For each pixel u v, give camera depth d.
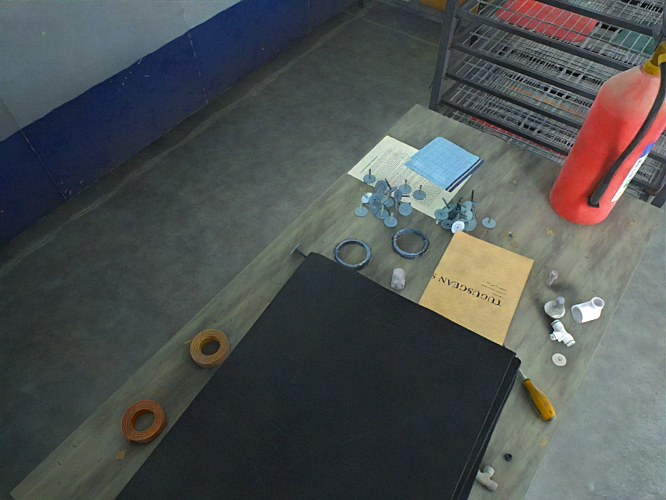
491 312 1.178
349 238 1.312
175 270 2.197
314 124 2.777
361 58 3.156
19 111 2.051
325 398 0.773
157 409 1.031
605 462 1.698
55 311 2.080
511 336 1.147
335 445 0.731
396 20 3.424
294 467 0.713
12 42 1.904
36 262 2.233
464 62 1.696
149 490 0.698
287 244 1.315
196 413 0.762
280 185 2.499
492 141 1.546
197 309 2.077
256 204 2.425
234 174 2.550
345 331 0.842
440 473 0.705
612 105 1.083
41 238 2.315
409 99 2.900
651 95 1.044
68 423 1.801
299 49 3.226
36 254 2.260
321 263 0.925
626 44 1.550
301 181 2.514
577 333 1.150
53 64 2.070
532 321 1.170
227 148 2.668
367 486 0.697
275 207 2.411
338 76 3.044
